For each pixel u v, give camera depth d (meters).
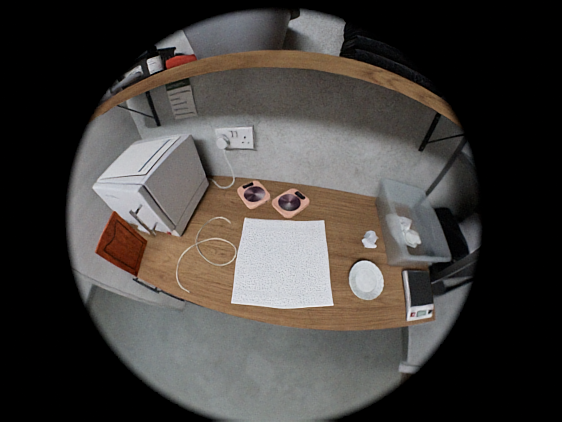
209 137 0.573
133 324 0.960
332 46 0.259
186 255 0.500
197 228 0.565
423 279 0.403
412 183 0.546
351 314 0.390
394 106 0.343
